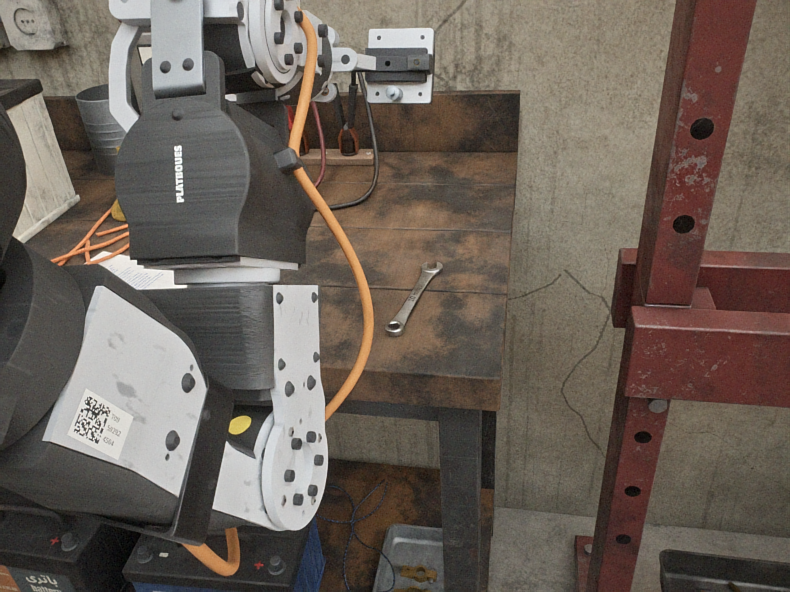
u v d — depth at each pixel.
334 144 1.064
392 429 1.438
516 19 0.948
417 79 0.427
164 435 0.239
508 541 1.432
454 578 0.778
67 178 0.949
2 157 0.163
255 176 0.290
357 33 1.001
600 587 1.024
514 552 1.409
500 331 0.637
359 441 1.477
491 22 0.957
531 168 1.063
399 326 0.648
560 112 1.007
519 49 0.970
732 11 0.574
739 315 0.716
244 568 1.046
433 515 1.319
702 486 1.358
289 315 0.313
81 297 0.210
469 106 0.990
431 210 0.867
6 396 0.183
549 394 1.304
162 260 0.296
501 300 0.681
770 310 0.820
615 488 0.906
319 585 1.200
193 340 0.303
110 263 0.806
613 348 1.218
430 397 0.607
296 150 0.331
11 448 0.196
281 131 0.365
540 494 1.460
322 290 0.721
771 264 0.796
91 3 1.053
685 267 0.711
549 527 1.455
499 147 1.015
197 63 0.289
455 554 0.754
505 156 1.005
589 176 1.052
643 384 0.753
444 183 0.938
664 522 1.434
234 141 0.285
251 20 0.303
